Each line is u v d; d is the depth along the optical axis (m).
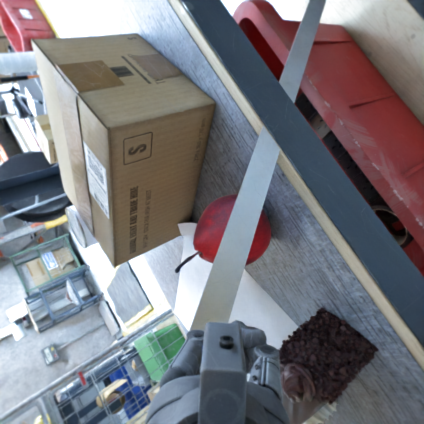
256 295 0.408
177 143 0.339
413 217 0.408
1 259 4.779
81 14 1.874
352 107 0.496
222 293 0.215
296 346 0.290
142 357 2.048
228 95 0.319
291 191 0.299
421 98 0.572
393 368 0.283
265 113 0.305
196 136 0.350
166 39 0.365
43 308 4.825
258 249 0.309
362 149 0.427
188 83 0.347
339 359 0.277
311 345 0.290
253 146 0.317
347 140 0.438
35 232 4.729
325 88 0.454
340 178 0.305
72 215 0.589
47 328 4.612
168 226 0.444
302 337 0.296
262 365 0.164
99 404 2.521
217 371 0.101
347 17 0.619
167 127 0.314
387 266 0.279
